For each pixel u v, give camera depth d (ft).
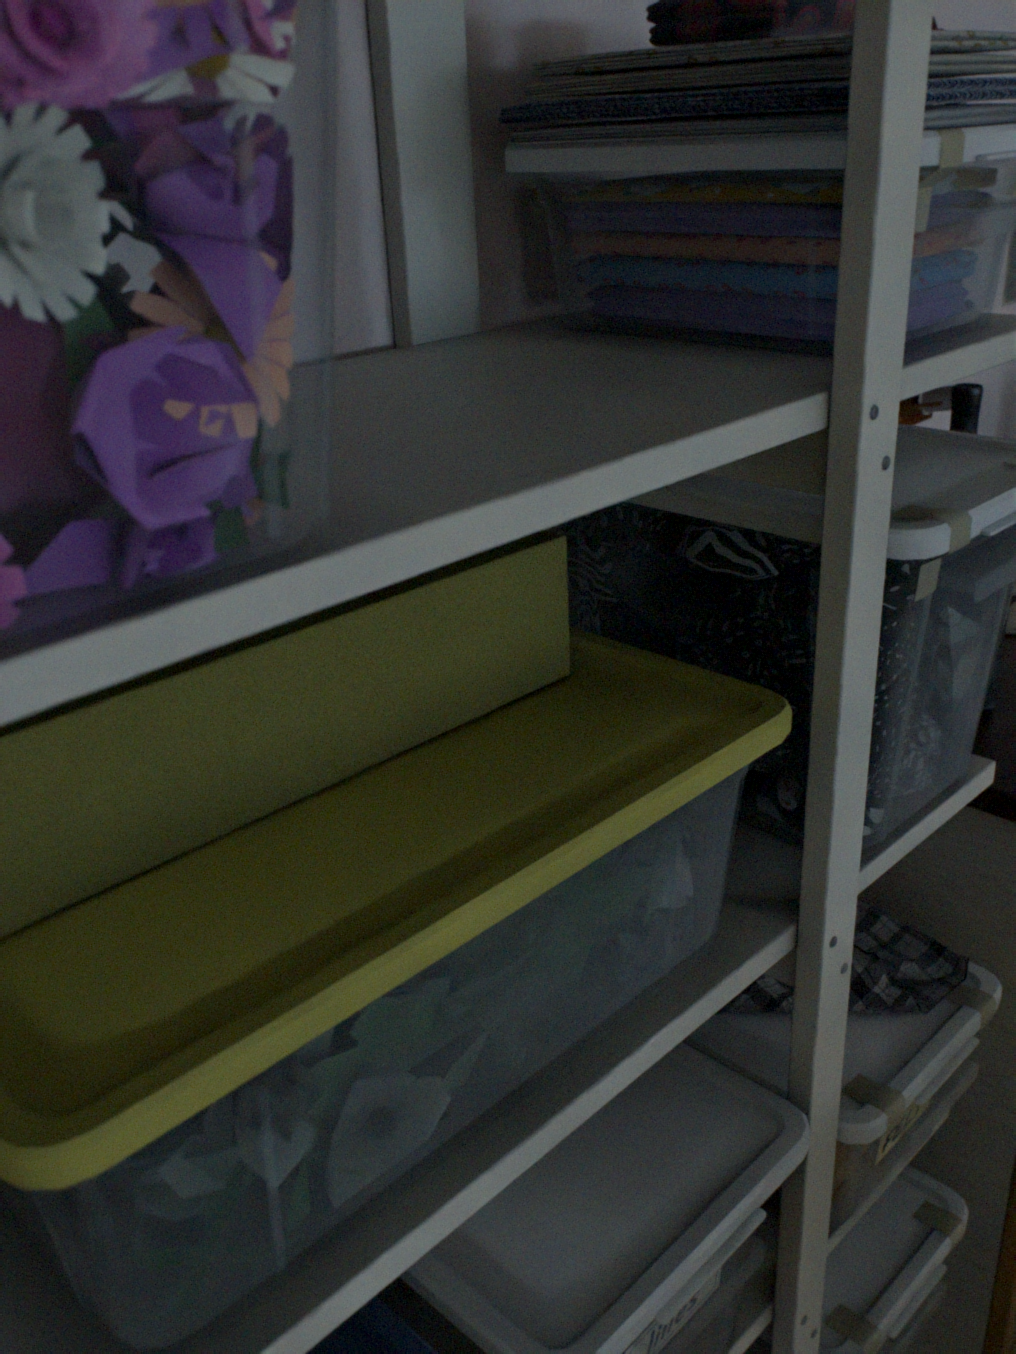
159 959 1.600
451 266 2.633
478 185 2.714
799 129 2.089
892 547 2.168
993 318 2.575
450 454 1.734
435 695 2.092
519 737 2.127
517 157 2.536
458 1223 1.873
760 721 2.122
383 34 2.380
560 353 2.432
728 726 2.139
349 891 1.722
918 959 3.163
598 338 2.575
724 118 2.222
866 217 1.856
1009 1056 3.459
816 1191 2.719
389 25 2.367
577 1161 2.465
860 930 3.283
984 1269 3.786
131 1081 1.384
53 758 1.624
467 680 2.138
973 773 2.940
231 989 1.544
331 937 1.634
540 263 2.910
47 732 1.608
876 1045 2.962
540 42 2.732
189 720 1.757
